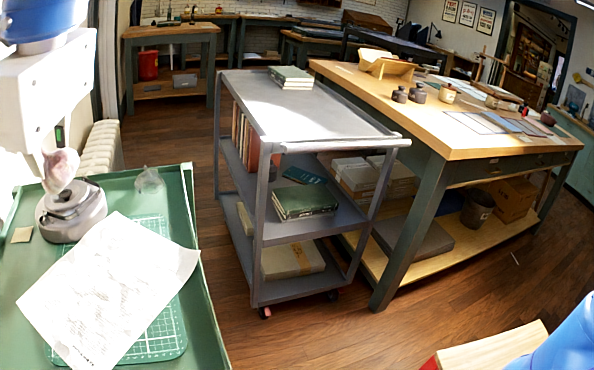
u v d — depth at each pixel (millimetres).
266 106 1091
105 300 376
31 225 456
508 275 1687
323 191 1228
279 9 5137
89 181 521
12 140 184
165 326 369
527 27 7274
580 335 295
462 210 1835
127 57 2592
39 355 267
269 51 5132
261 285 1303
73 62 236
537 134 1321
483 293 1553
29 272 371
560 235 2138
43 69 185
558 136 1483
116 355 312
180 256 477
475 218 1739
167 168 668
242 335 1235
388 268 1286
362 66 1542
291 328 1301
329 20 5596
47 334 296
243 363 1123
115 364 301
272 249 1423
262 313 1268
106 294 385
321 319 1359
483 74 4636
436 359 550
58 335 303
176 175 671
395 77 1618
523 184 1889
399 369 1156
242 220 1586
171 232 525
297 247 1455
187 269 456
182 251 486
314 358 1185
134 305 384
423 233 1142
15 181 591
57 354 279
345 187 1846
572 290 1557
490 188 1996
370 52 1575
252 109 1051
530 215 2044
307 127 978
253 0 4868
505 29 3930
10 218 446
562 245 2013
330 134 956
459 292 1556
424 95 1208
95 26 1998
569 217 2441
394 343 1272
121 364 304
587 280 1640
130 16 3114
